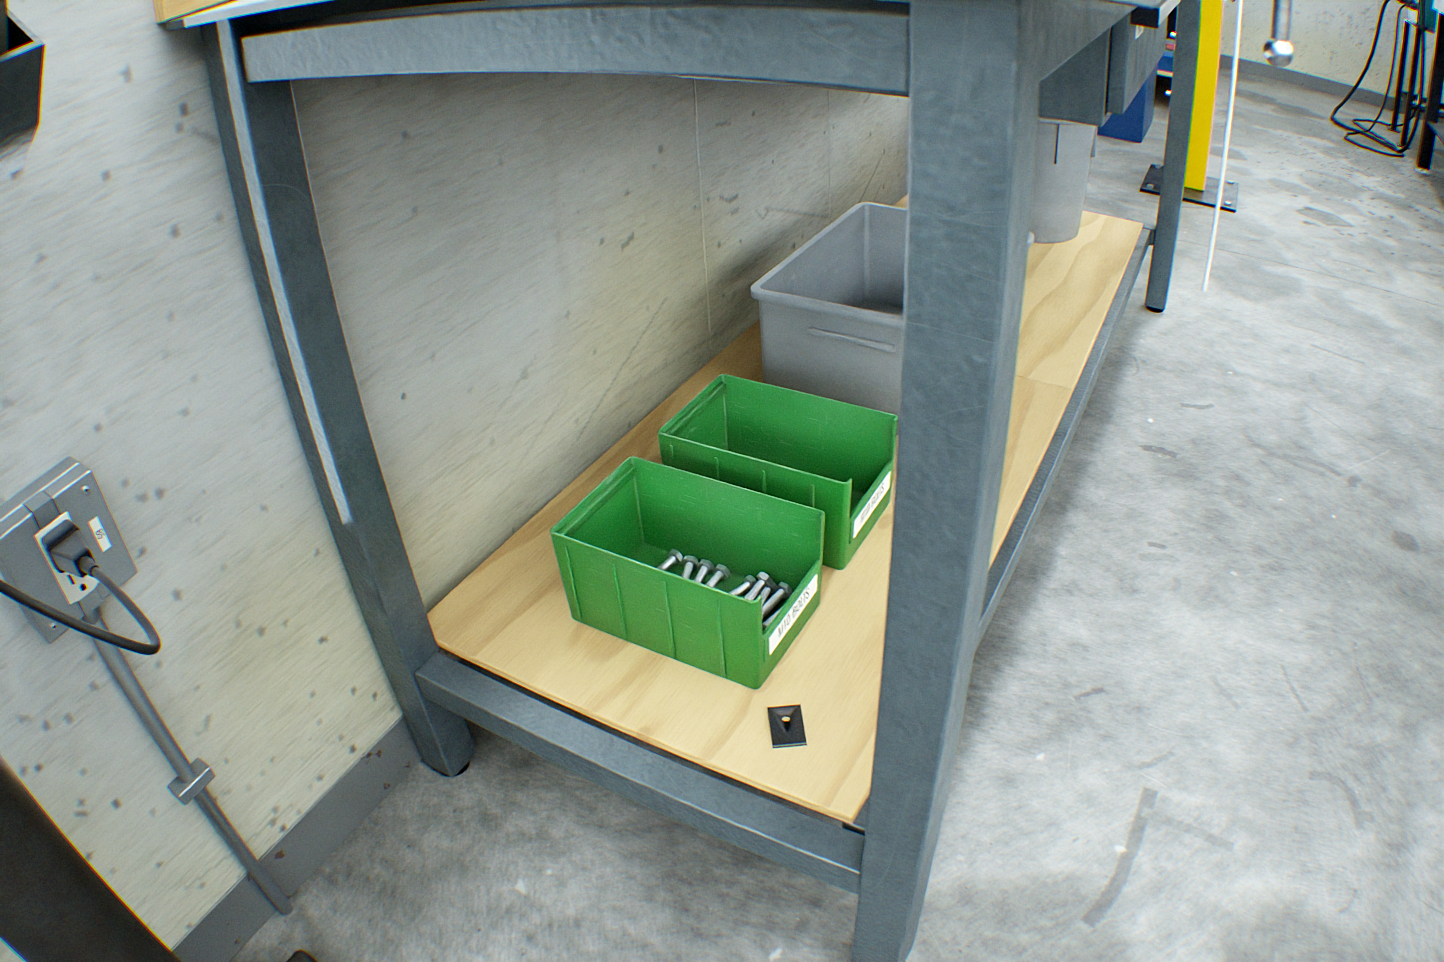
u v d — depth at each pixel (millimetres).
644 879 991
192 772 784
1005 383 489
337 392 807
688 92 1290
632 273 1295
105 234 613
